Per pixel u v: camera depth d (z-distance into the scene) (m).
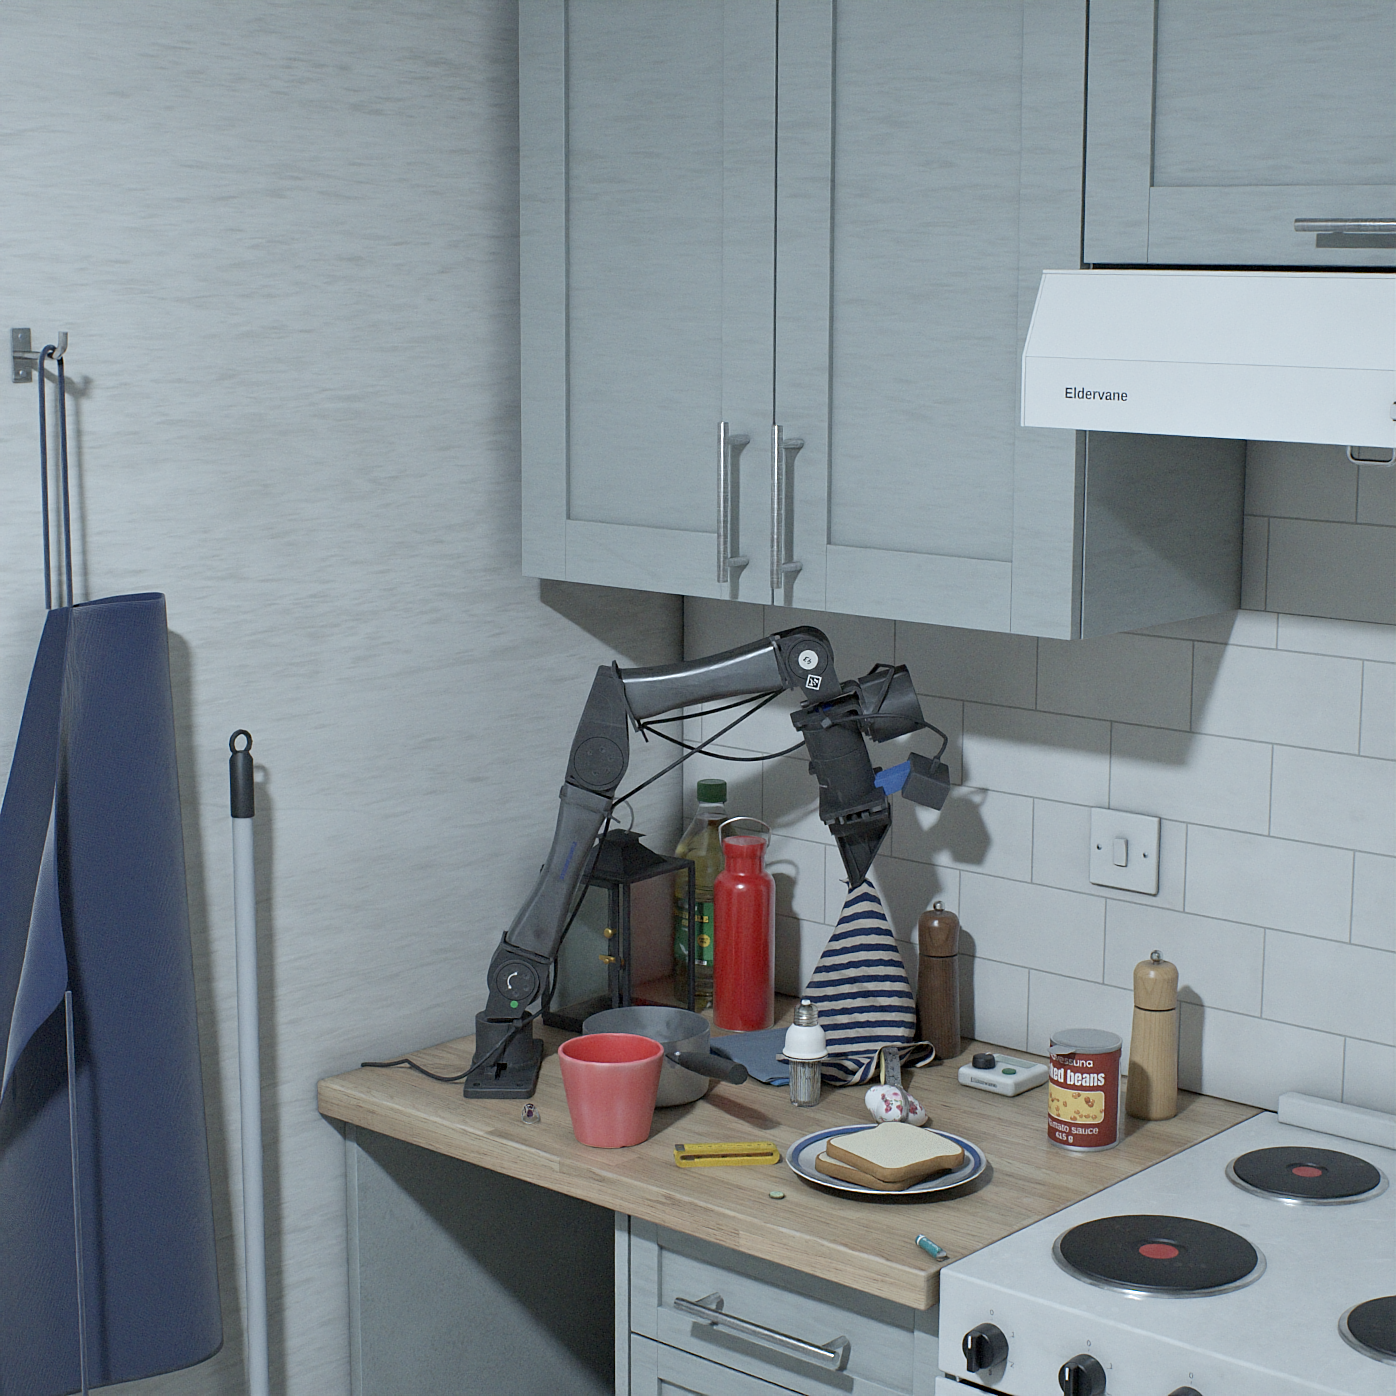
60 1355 2.635
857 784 2.869
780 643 2.835
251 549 2.758
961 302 2.569
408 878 2.983
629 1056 2.756
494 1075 2.878
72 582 2.592
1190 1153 2.674
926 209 2.583
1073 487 2.500
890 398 2.640
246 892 2.730
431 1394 3.075
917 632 3.047
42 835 2.554
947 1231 2.465
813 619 3.148
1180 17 2.370
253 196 2.707
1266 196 2.327
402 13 2.830
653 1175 2.613
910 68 2.574
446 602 2.980
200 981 2.771
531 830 3.127
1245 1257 2.374
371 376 2.857
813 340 2.686
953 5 2.531
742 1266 2.568
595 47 2.845
